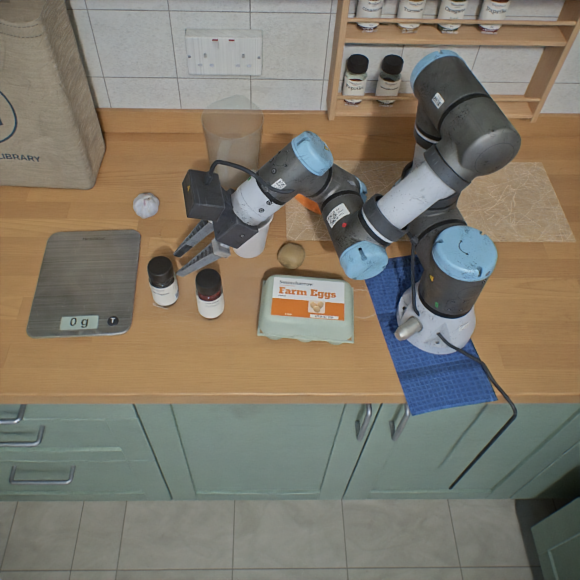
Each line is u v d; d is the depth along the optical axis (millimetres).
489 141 659
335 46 1082
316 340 920
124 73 1174
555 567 1367
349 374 925
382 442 1180
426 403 894
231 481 1402
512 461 1308
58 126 1021
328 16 1081
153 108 1244
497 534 1603
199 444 1201
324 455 1263
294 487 1447
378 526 1608
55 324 950
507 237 1110
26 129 1042
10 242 1078
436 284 858
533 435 1181
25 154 1092
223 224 850
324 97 1226
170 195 1163
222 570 1531
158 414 1054
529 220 1139
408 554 1566
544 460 1280
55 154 1079
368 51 1140
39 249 1069
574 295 1032
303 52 1140
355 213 786
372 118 1257
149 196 1094
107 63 1155
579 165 1248
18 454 1212
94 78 1182
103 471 1332
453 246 832
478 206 1160
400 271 1054
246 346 952
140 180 1188
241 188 833
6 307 989
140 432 1122
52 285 998
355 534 1594
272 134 1288
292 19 1085
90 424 1088
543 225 1132
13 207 1133
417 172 728
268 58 1150
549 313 1007
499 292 1032
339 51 1060
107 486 1423
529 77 1192
